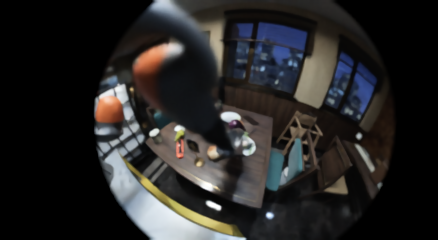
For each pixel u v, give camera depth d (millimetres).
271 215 684
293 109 1377
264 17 773
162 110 118
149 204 178
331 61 810
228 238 178
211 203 738
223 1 632
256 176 444
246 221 619
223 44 1154
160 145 467
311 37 746
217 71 132
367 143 908
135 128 687
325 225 420
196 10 765
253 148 596
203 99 150
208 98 163
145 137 874
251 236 470
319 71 963
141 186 224
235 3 688
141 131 824
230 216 650
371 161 472
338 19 345
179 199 659
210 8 768
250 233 500
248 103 1557
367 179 297
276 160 858
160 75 81
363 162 488
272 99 1403
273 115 1537
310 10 484
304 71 1048
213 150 478
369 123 876
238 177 427
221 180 397
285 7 590
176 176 883
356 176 578
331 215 511
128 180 196
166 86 92
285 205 784
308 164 1349
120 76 1520
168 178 817
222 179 403
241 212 705
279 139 1671
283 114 1473
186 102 125
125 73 1737
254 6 686
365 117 898
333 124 1241
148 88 83
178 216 203
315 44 781
